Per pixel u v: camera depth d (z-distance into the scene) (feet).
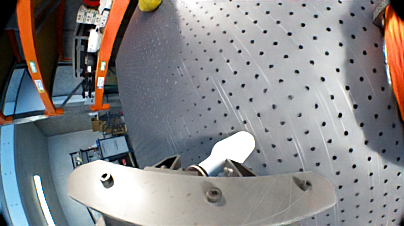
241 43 0.537
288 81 0.438
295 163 0.455
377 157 0.192
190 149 0.882
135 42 1.346
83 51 2.422
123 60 1.722
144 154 1.486
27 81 1.607
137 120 1.473
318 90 0.362
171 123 0.985
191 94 0.800
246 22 0.493
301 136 0.432
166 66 0.938
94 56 2.306
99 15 1.921
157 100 1.082
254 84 0.538
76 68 2.712
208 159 0.370
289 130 0.464
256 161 0.580
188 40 0.752
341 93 0.299
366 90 0.219
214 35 0.623
